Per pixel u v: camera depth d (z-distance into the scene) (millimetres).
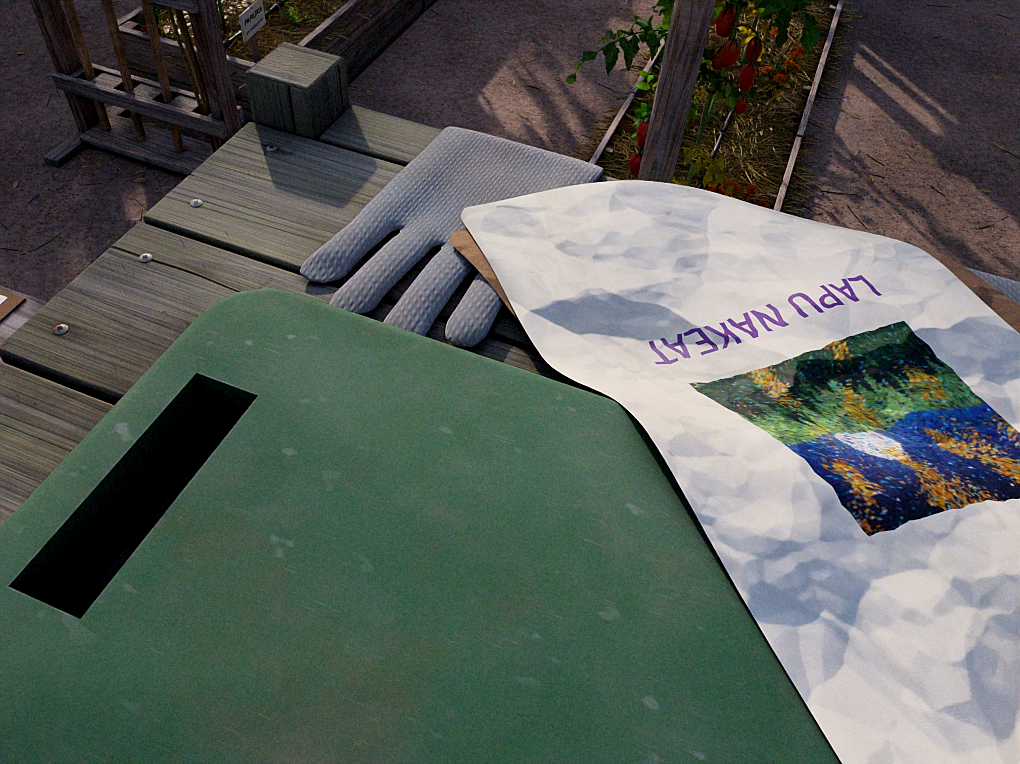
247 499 294
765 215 482
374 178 484
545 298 413
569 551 287
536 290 415
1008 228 2837
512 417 324
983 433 367
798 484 306
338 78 512
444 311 417
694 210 472
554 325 402
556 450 315
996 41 3726
